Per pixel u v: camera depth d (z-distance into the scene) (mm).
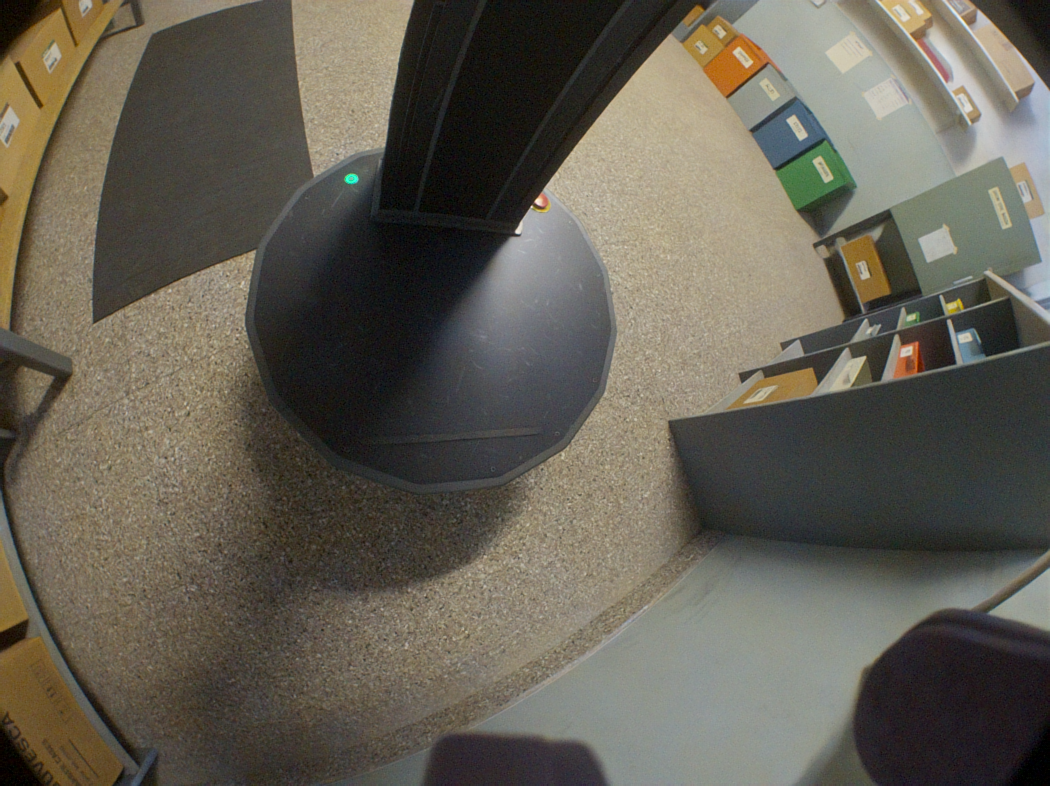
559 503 785
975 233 804
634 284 991
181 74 494
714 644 530
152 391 470
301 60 677
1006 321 320
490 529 714
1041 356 150
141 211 466
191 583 442
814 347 1172
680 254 1114
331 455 401
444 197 453
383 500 640
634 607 746
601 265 621
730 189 1412
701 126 1470
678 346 1022
